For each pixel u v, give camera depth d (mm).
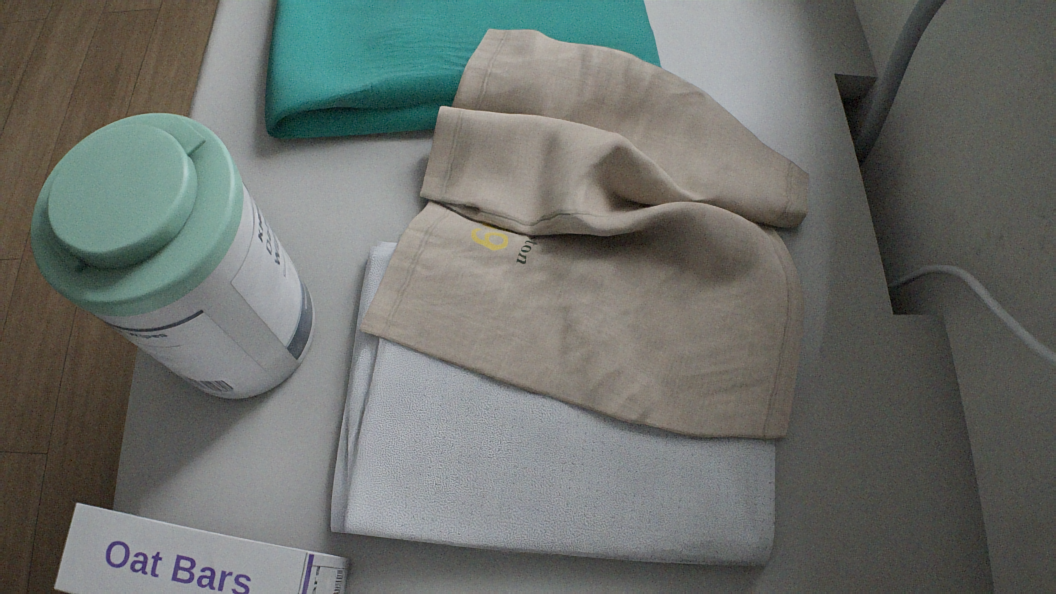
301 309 430
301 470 432
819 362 475
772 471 427
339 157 518
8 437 1296
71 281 290
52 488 1265
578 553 407
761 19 591
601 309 451
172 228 294
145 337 330
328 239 492
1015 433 410
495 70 507
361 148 521
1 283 1418
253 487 427
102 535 317
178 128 311
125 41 1681
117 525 319
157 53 1667
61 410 1324
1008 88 408
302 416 445
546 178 492
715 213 453
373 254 471
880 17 564
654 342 448
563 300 456
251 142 520
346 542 418
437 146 497
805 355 476
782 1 602
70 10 1721
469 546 403
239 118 528
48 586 1197
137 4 1731
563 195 459
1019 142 402
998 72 417
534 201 489
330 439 441
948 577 423
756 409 431
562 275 461
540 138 501
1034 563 383
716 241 453
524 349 443
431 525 403
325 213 500
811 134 547
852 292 496
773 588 418
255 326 376
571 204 455
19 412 1316
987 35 425
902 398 467
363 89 493
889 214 568
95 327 1393
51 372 1351
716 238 453
